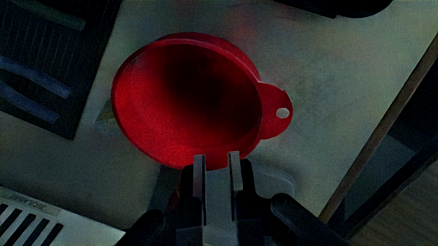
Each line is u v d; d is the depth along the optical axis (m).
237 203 0.234
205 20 0.432
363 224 0.751
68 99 0.474
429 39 0.427
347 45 0.434
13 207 0.503
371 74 0.445
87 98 0.473
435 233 0.743
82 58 0.453
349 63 0.442
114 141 0.496
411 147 1.385
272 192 0.509
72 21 0.424
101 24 0.436
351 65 0.443
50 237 0.493
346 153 0.486
